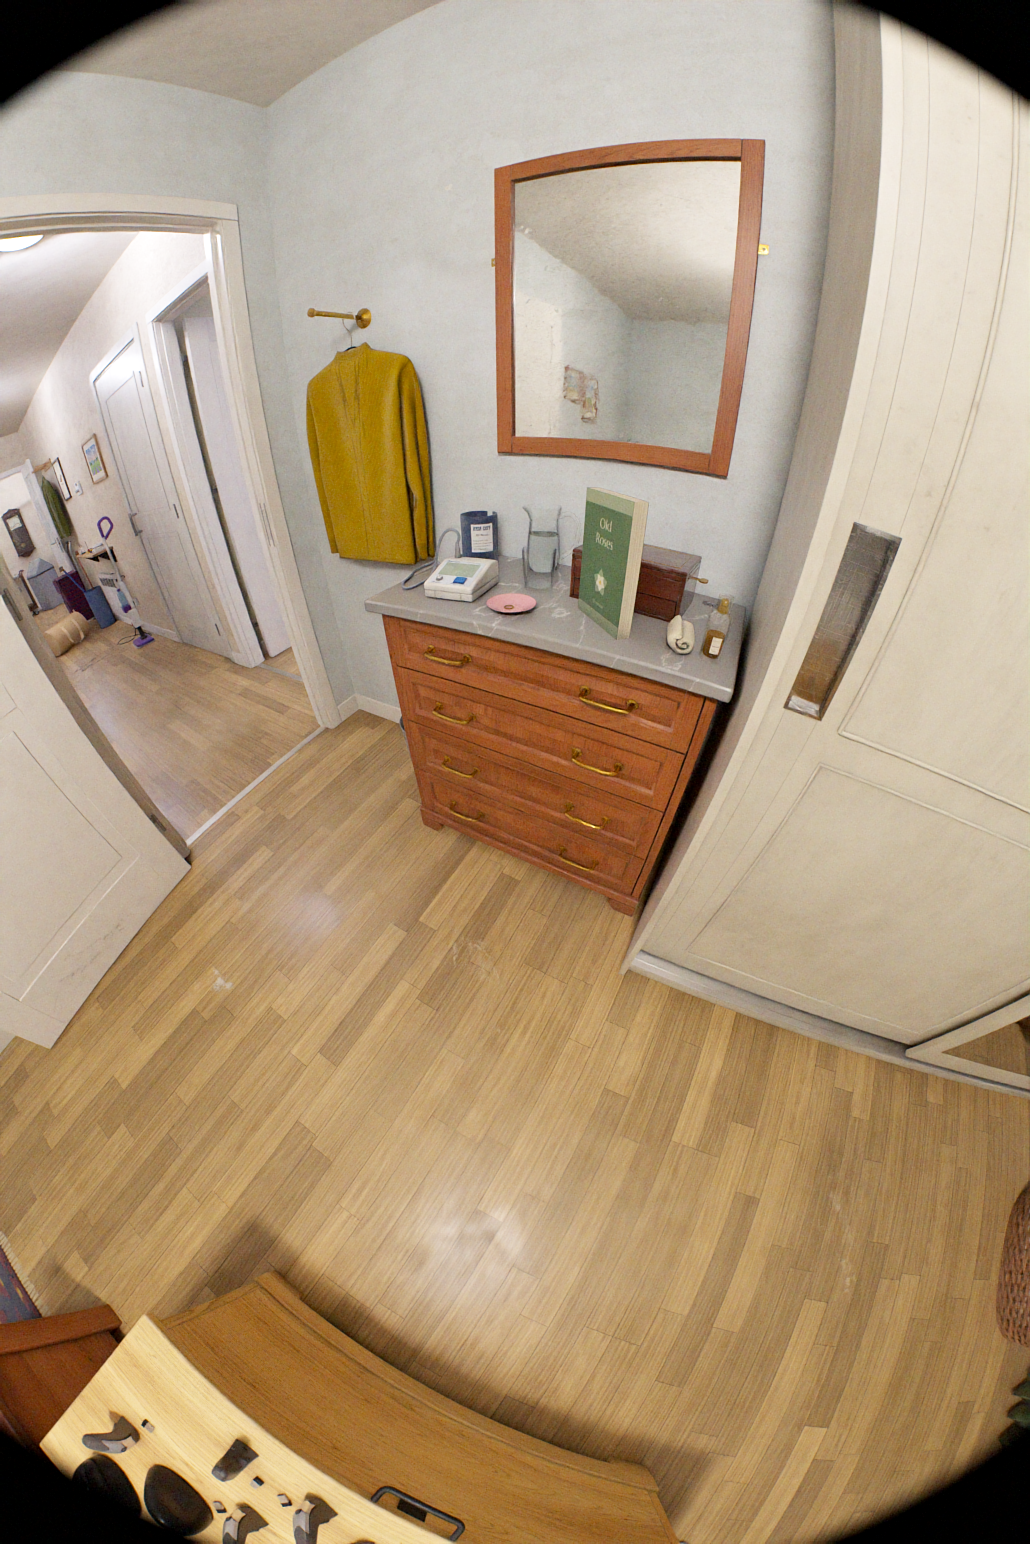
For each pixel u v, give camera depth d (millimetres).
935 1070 719
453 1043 990
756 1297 477
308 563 1488
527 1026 1027
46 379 1554
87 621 3197
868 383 218
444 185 503
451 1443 223
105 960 1004
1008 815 387
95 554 2423
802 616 384
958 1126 644
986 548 263
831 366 316
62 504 2659
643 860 1077
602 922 1253
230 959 1115
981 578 281
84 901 935
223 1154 710
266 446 1101
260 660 2459
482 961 1164
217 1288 459
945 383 199
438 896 1320
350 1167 740
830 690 458
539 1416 320
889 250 133
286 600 1494
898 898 567
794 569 407
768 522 794
